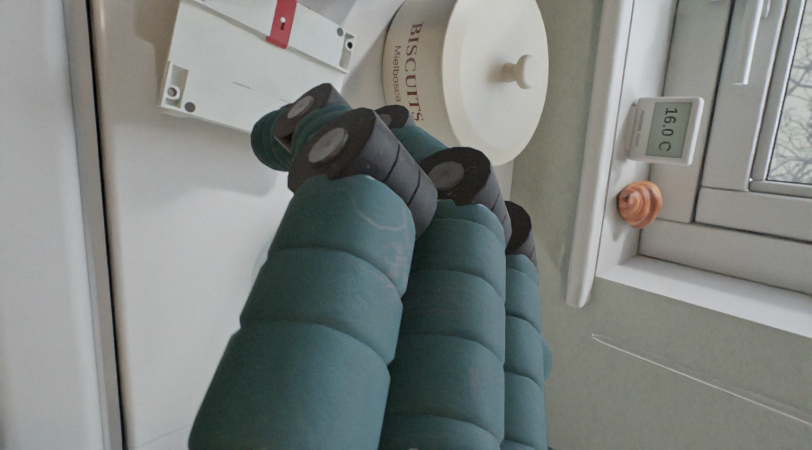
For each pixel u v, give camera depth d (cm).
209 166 29.1
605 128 48.9
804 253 51.4
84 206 25.9
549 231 58.6
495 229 6.3
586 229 51.3
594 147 49.7
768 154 54.6
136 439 28.9
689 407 48.0
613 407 54.3
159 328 28.6
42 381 24.9
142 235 26.9
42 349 24.7
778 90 53.2
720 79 56.6
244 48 25.9
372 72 37.5
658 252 63.2
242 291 32.4
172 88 23.3
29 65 22.2
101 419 28.4
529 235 8.1
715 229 57.9
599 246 53.8
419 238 6.1
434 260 5.7
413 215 5.1
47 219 23.8
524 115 41.5
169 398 29.9
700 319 46.4
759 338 42.8
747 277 55.7
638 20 49.9
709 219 58.8
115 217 25.8
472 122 36.0
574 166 55.2
